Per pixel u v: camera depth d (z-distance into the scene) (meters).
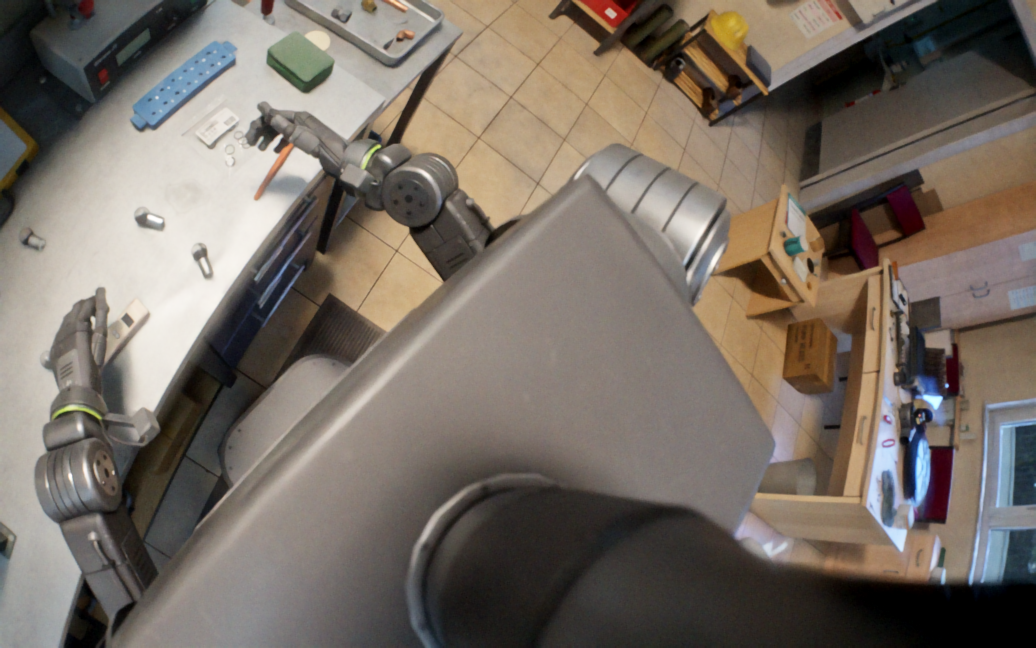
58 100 0.402
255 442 1.017
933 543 1.917
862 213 2.643
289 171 0.578
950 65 2.005
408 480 0.129
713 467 0.187
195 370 1.012
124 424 0.334
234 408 1.215
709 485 0.185
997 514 1.839
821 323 2.393
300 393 1.088
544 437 0.151
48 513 0.246
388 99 0.782
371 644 0.115
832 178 2.760
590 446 0.159
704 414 0.188
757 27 2.051
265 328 1.291
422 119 1.639
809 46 1.973
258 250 0.559
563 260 0.165
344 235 1.446
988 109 1.606
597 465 0.159
